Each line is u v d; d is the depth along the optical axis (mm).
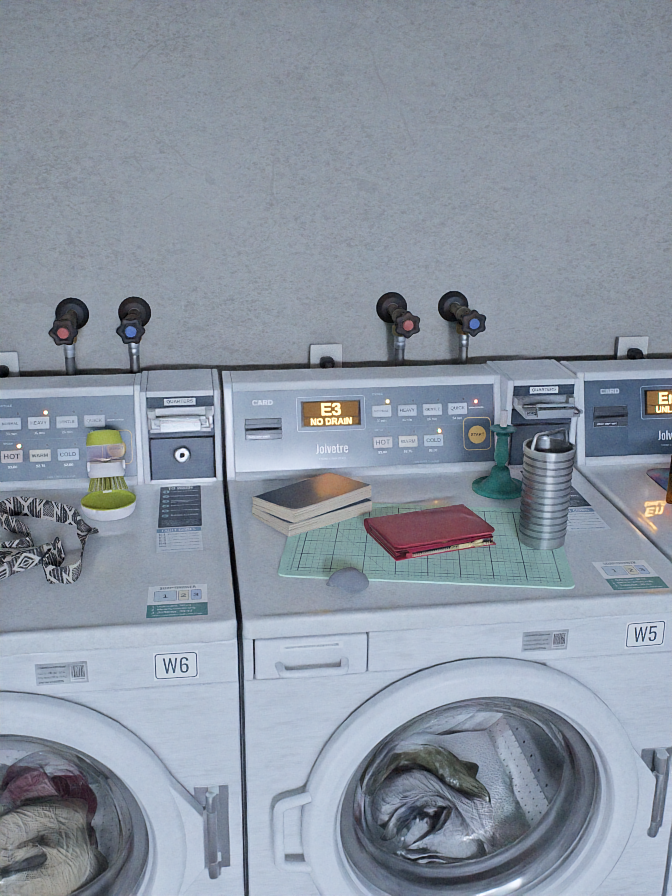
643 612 1510
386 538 1628
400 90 2120
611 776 1553
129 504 1757
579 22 2126
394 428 1975
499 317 2314
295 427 1949
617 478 1964
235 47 2048
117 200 2112
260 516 1747
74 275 2150
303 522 1699
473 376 1981
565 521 1643
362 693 1488
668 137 2233
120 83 2040
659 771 1580
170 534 1700
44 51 2001
